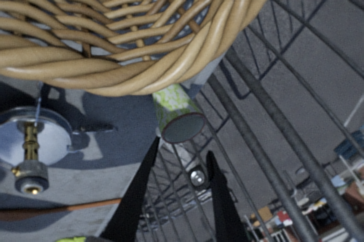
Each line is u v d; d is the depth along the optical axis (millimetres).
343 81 2329
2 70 53
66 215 444
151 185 2378
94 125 271
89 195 409
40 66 57
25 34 64
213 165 168
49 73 58
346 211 458
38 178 177
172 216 2644
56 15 74
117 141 316
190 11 82
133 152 352
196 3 81
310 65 1802
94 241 80
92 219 510
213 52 76
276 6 1201
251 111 1987
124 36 86
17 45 53
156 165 2074
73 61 62
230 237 105
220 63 1396
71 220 473
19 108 182
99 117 268
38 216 404
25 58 53
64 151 232
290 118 2460
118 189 432
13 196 321
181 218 4031
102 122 277
